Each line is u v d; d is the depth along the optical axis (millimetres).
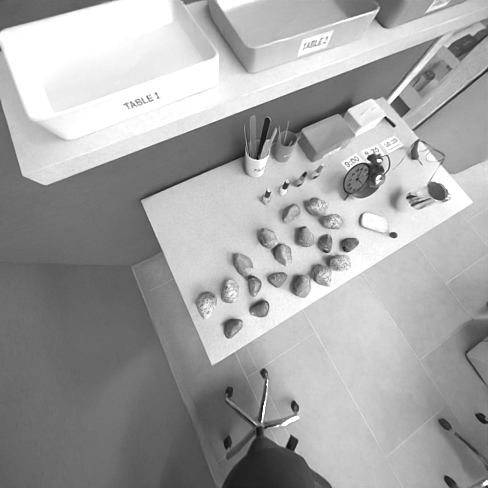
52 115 159
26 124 188
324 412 1089
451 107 1310
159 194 569
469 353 1188
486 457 1080
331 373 1143
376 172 472
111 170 432
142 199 562
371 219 579
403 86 748
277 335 1179
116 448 577
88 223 567
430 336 1232
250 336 484
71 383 548
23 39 189
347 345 1188
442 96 1218
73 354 591
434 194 545
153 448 695
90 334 679
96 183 445
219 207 570
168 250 528
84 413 542
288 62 232
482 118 1206
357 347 1189
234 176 600
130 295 1007
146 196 588
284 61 226
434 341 1225
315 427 1068
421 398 1137
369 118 624
